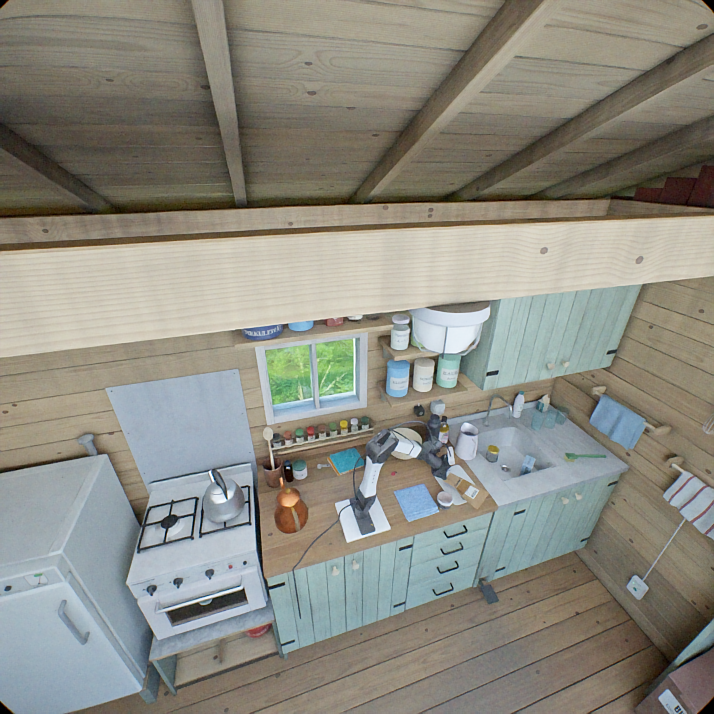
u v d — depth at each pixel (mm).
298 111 903
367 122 996
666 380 1670
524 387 2282
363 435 1960
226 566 1490
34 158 922
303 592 1577
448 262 428
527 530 1932
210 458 1815
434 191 1729
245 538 1534
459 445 1937
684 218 510
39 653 1271
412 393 1801
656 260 531
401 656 1867
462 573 1939
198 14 504
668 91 853
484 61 691
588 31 720
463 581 1988
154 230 1284
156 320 360
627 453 1910
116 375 1484
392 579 1750
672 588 1772
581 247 477
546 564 2297
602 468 1891
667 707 1486
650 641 1919
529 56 778
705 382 1519
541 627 1982
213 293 365
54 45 609
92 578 1311
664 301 1631
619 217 502
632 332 1795
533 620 2013
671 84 834
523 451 2170
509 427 2198
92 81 712
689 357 1565
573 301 1622
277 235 360
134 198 1383
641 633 1954
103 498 1469
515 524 1860
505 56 666
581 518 2064
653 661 1839
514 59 783
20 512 1287
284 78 772
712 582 1592
